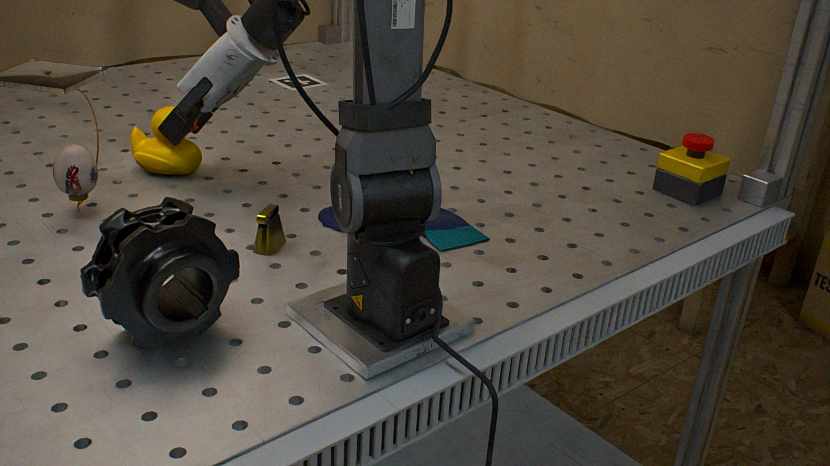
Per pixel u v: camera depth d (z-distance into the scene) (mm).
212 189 1003
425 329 708
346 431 612
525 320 767
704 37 1156
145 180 1017
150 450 578
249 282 801
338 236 904
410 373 679
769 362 2130
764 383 2043
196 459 572
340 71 1553
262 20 902
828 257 2201
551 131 1283
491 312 774
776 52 1071
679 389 2000
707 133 1192
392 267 664
